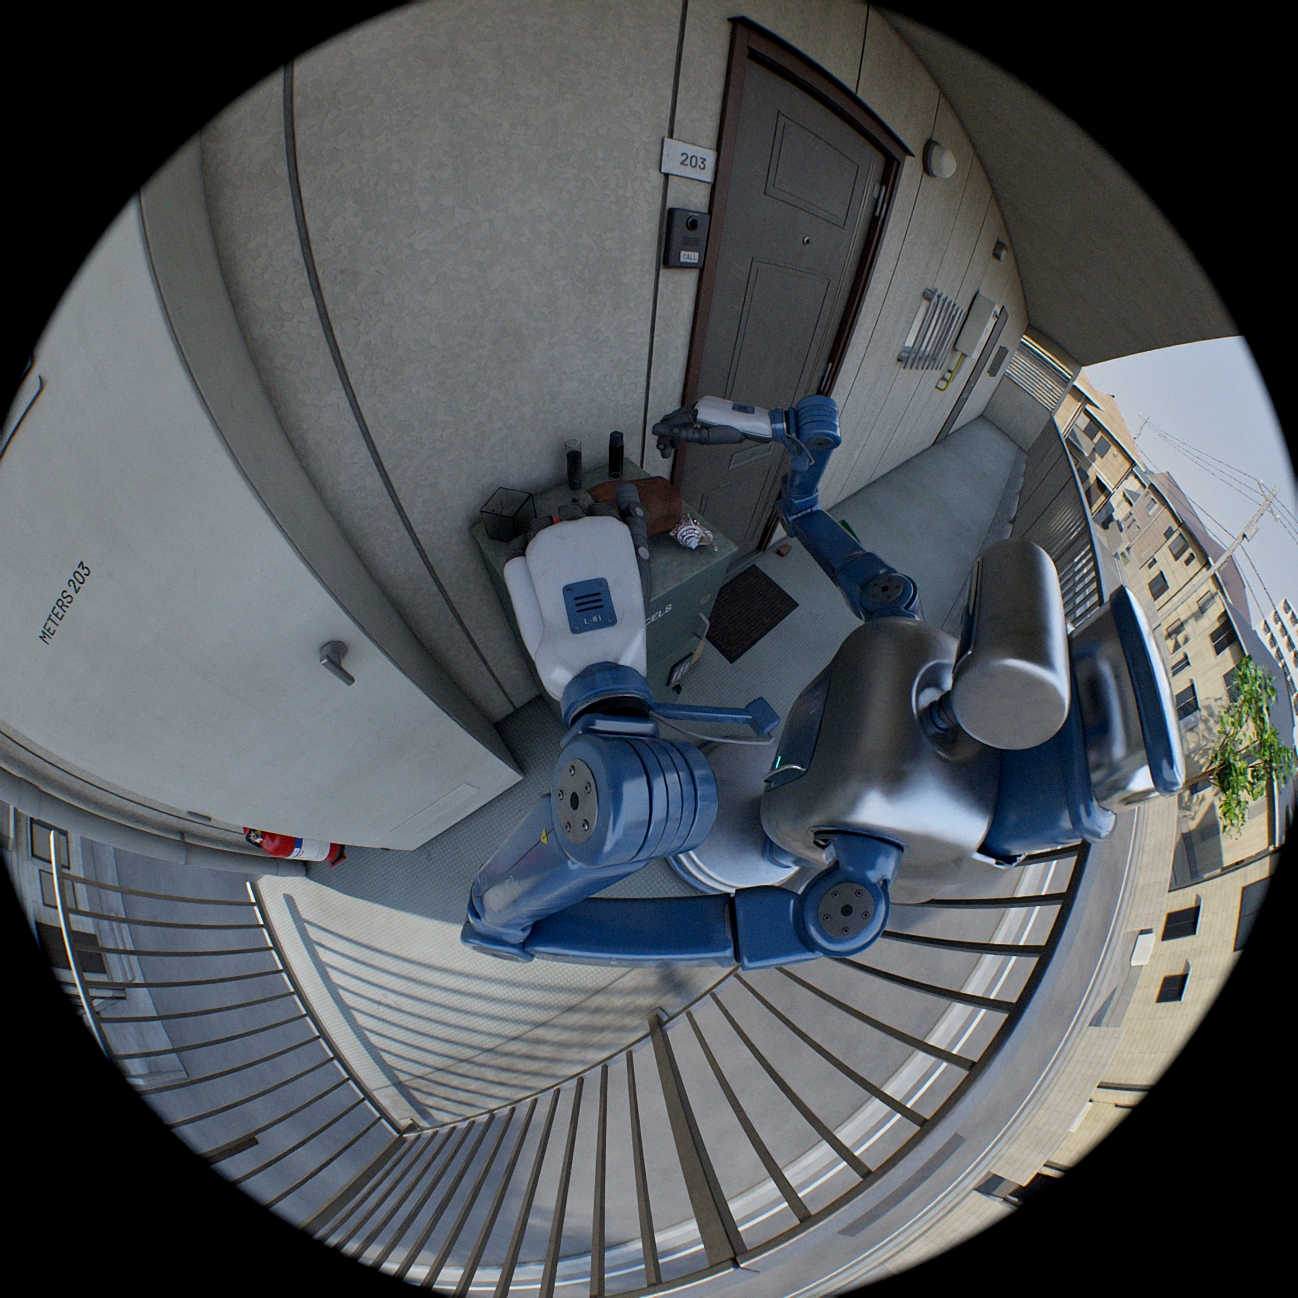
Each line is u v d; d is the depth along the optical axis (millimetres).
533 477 772
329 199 131
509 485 746
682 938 364
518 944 390
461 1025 853
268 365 255
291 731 428
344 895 1040
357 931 973
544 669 265
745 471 1368
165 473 123
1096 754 187
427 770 819
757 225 515
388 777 717
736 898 378
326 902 1002
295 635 349
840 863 361
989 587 256
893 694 393
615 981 1029
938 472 3010
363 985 850
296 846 795
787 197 456
